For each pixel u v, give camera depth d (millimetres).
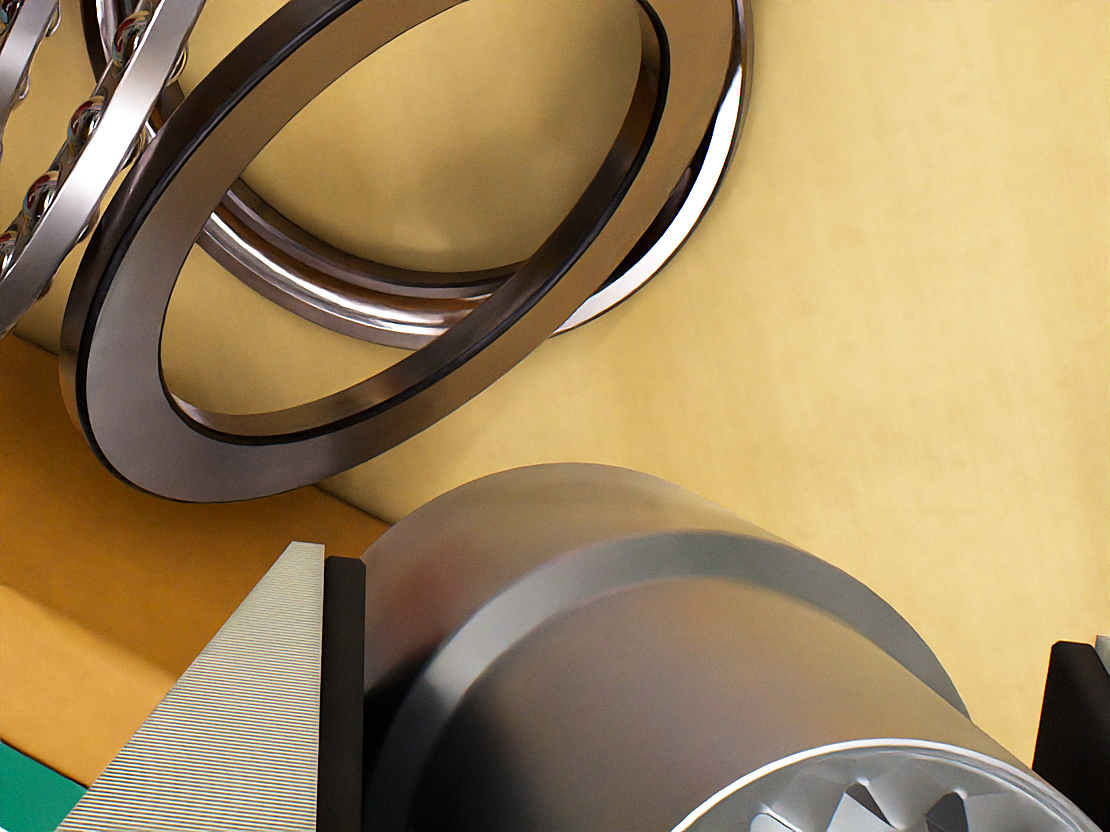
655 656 124
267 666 121
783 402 442
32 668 438
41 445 468
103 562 447
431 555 145
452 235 456
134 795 105
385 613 144
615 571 134
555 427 459
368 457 429
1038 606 436
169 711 114
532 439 462
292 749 111
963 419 431
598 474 151
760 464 447
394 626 141
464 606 136
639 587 133
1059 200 415
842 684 118
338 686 125
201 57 464
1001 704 444
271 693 117
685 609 129
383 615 144
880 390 435
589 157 442
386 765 133
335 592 135
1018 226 419
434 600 139
